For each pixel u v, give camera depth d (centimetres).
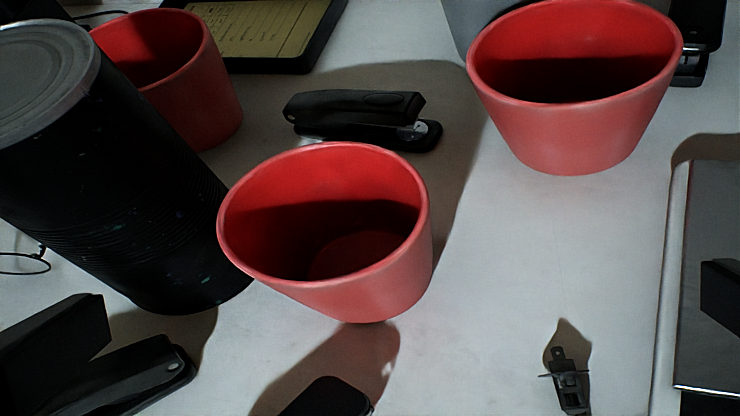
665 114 44.9
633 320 36.5
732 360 31.7
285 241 40.5
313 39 55.5
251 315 42.2
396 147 47.7
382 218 42.0
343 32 58.5
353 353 39.0
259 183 37.5
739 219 36.2
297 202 40.0
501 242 41.5
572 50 43.2
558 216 41.7
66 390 36.8
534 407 34.8
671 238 37.0
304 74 56.1
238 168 50.8
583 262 39.4
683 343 32.7
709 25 42.9
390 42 56.2
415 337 38.7
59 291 47.0
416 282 36.5
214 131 51.0
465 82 51.2
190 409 39.1
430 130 47.5
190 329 42.6
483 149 46.6
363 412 33.2
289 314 41.6
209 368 40.5
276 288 33.3
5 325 46.2
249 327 41.7
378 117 45.5
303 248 42.1
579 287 38.4
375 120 46.0
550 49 43.2
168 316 43.6
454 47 54.0
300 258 41.9
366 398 33.7
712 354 32.1
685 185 38.9
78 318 11.1
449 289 40.2
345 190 40.2
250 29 60.9
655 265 38.3
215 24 62.7
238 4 63.9
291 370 39.2
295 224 40.8
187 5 65.8
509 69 43.1
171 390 39.5
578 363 35.7
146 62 53.3
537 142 39.4
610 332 36.4
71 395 36.6
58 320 10.7
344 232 43.4
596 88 45.2
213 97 48.4
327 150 37.3
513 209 42.8
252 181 37.2
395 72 53.7
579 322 37.1
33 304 46.8
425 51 54.5
